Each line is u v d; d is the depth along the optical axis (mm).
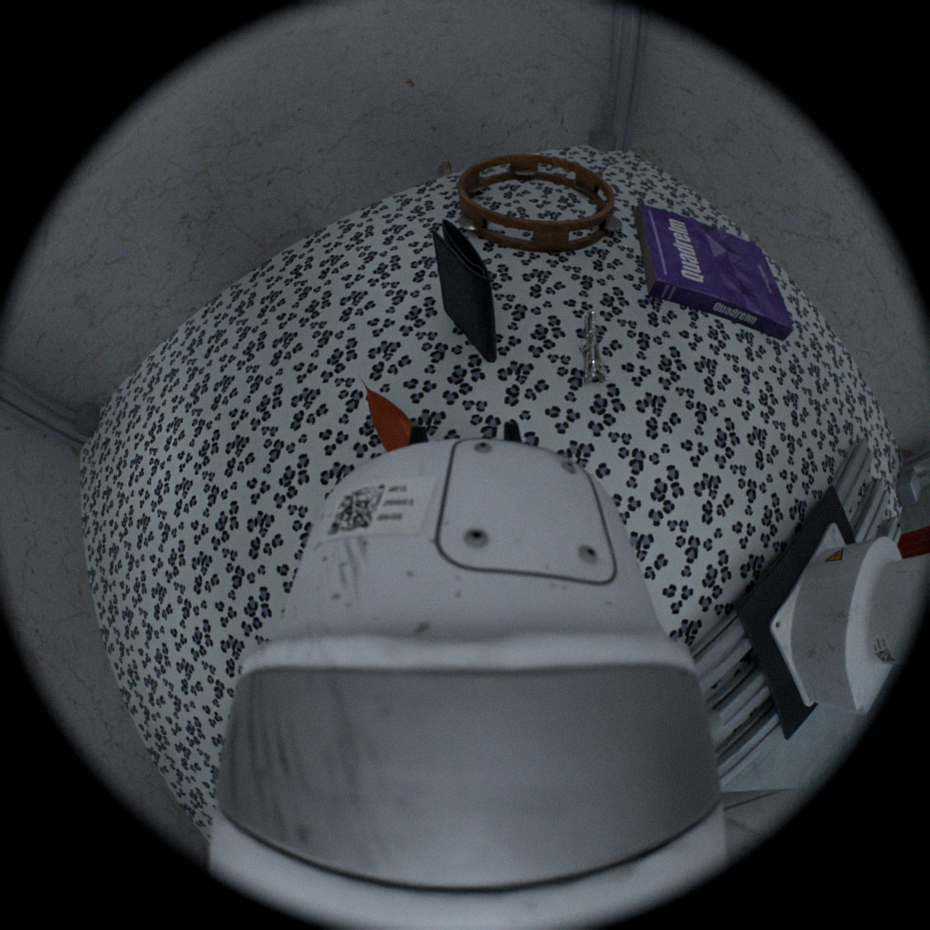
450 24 188
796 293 327
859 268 200
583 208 387
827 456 257
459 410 309
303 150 295
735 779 604
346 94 248
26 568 173
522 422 301
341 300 365
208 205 282
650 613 51
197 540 295
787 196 248
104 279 246
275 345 356
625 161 435
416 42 206
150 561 293
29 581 171
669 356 309
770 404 283
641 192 400
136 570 291
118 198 180
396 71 241
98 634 260
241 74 152
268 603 272
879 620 95
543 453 75
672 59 207
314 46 163
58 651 171
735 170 299
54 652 163
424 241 383
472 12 173
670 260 314
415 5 147
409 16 162
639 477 277
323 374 335
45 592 194
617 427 292
